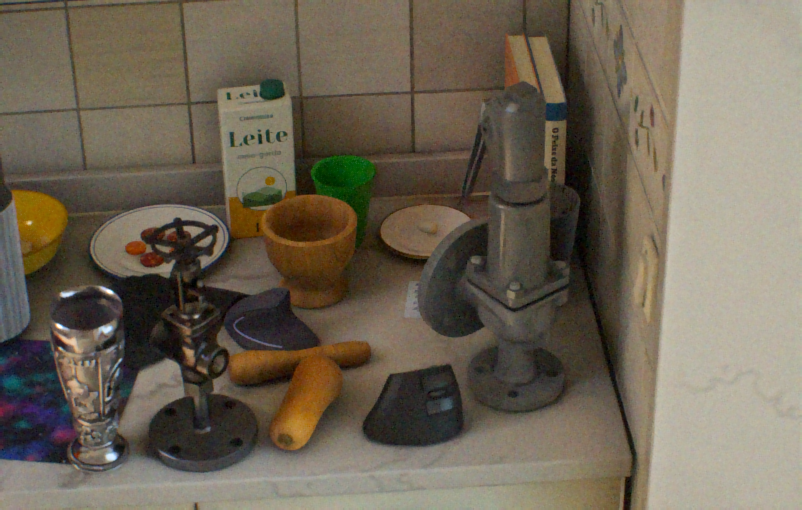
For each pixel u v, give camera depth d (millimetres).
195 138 2438
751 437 1921
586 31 2257
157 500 2005
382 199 2492
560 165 2251
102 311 1961
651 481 1941
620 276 2098
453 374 2061
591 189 2284
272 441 2059
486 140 1991
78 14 2320
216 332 1979
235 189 2366
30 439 2053
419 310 2122
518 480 2039
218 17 2343
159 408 2107
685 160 1722
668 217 1758
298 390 2057
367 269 2351
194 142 2441
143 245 2376
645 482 1961
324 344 2214
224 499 2013
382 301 2291
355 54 2393
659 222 1839
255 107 2308
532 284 2036
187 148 2446
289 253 2213
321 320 2256
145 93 2393
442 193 2500
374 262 2364
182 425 2056
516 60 2301
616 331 2146
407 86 2427
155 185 2447
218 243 2376
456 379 2066
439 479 2027
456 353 2200
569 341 2221
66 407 2103
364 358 2170
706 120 1700
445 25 2383
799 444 1934
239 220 2393
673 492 1953
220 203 2473
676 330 1832
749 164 1732
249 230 2405
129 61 2365
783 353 1863
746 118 1703
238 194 2371
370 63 2403
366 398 2126
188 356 1971
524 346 2099
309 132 2451
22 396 2119
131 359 2174
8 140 2410
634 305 2015
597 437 2067
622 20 1988
